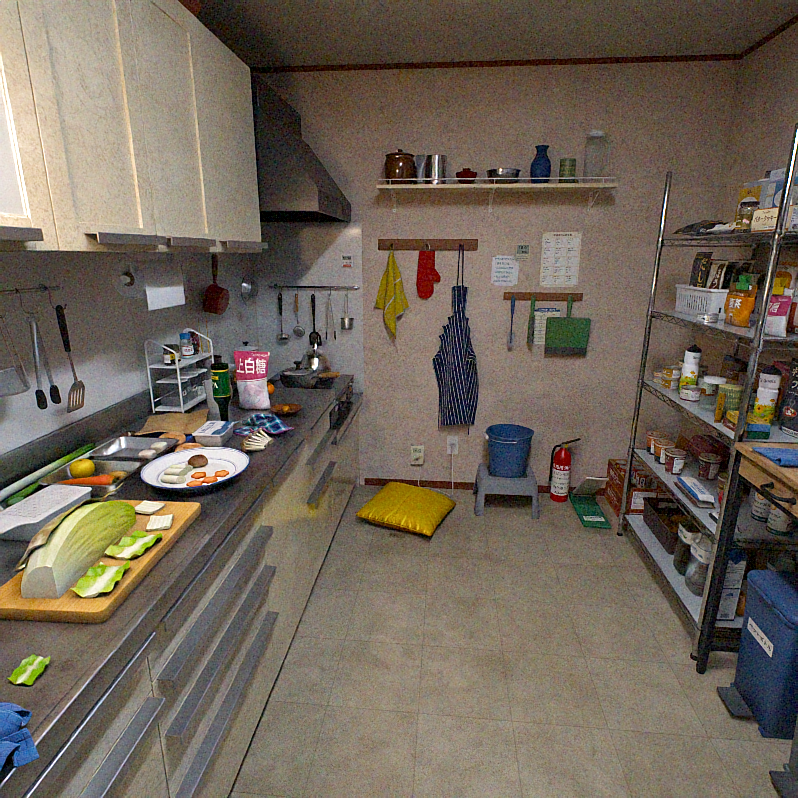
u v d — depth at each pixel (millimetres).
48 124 1011
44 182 1005
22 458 1375
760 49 2347
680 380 2231
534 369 3020
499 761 1515
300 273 2990
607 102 2614
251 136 2042
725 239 2164
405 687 1772
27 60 958
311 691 1754
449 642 1979
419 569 2435
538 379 3034
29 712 673
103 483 1301
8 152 931
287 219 2879
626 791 1432
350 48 2460
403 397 3142
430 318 2995
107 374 1736
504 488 2893
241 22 2189
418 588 2297
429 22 2179
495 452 2895
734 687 1757
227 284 2666
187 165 1564
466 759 1521
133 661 835
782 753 1544
